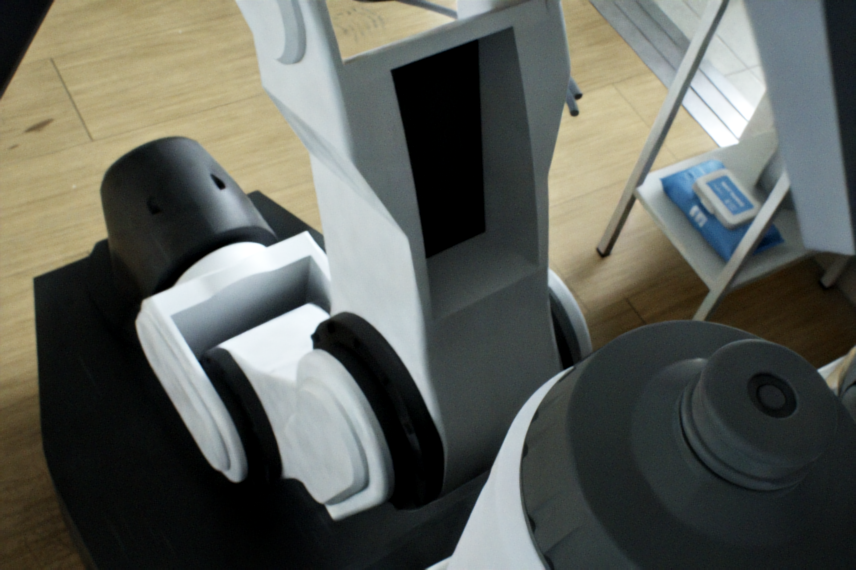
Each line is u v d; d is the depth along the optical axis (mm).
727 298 1589
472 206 688
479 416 679
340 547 1089
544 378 702
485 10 656
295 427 749
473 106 650
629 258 1606
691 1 2010
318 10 530
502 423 692
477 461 695
